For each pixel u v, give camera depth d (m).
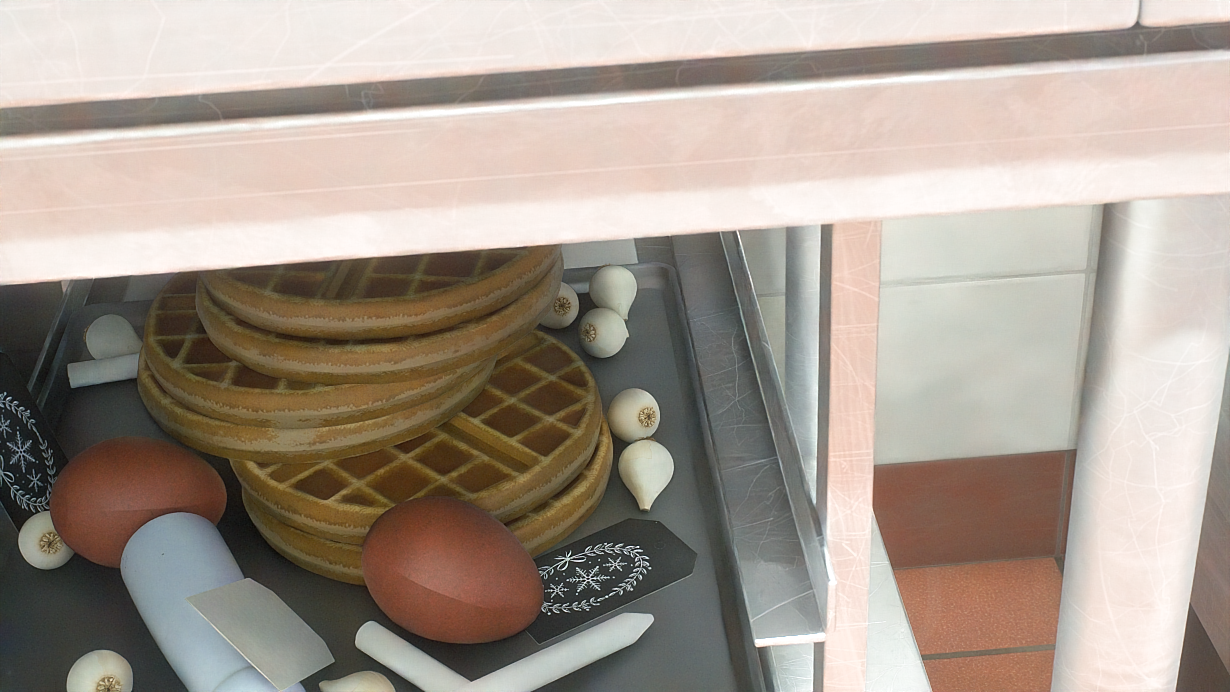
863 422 0.518
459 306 0.781
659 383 0.910
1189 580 0.521
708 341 0.682
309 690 0.723
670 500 0.823
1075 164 0.411
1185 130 0.409
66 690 0.730
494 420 0.823
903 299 1.221
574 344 0.948
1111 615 0.522
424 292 0.776
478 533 0.722
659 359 0.931
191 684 0.693
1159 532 0.503
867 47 0.410
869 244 0.487
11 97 0.364
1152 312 0.468
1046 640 1.269
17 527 0.803
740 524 0.582
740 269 0.692
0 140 0.390
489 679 0.684
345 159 0.398
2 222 0.400
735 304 0.705
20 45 0.358
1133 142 0.409
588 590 0.769
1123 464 0.496
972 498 1.315
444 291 0.777
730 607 0.753
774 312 1.219
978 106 0.402
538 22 0.363
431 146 0.398
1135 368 0.479
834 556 0.543
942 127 0.404
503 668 0.693
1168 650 0.530
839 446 0.522
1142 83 0.402
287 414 0.781
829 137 0.403
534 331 0.888
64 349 0.947
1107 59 0.399
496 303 0.793
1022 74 0.399
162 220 0.402
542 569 0.783
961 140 0.406
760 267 1.200
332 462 0.797
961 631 1.281
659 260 1.032
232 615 0.688
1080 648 0.536
